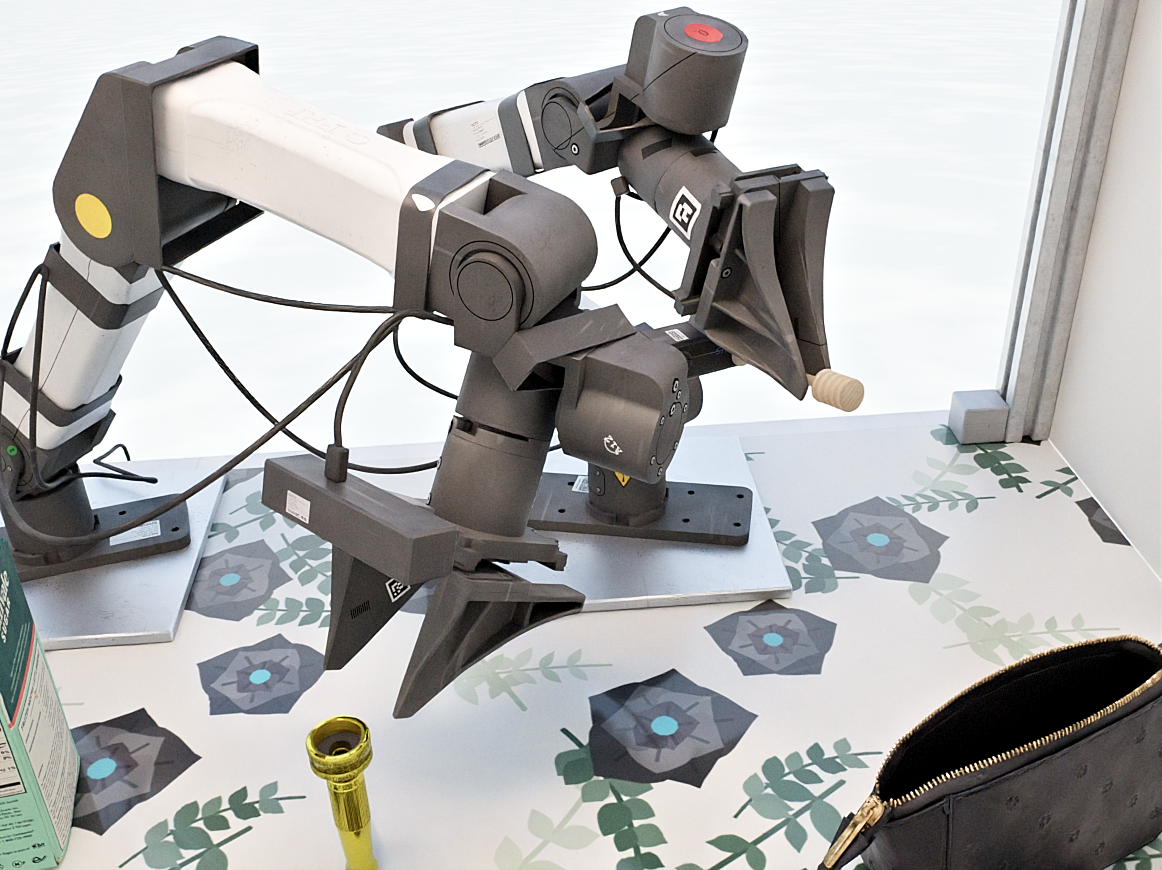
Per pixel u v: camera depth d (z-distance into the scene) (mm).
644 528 938
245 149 637
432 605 614
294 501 615
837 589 900
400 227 603
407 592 694
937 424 1101
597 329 622
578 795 736
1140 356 906
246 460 1088
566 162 820
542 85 810
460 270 594
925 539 950
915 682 812
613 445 618
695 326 784
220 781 754
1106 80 906
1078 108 916
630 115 791
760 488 1019
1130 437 929
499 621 654
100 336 768
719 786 739
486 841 708
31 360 809
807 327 720
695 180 737
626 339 630
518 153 855
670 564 914
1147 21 868
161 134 646
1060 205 955
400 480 1046
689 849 698
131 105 628
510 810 727
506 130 858
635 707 799
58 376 805
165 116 639
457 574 608
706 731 779
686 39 716
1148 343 894
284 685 828
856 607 881
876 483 1021
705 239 713
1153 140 870
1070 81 906
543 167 842
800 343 730
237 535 983
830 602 887
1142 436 911
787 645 848
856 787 735
